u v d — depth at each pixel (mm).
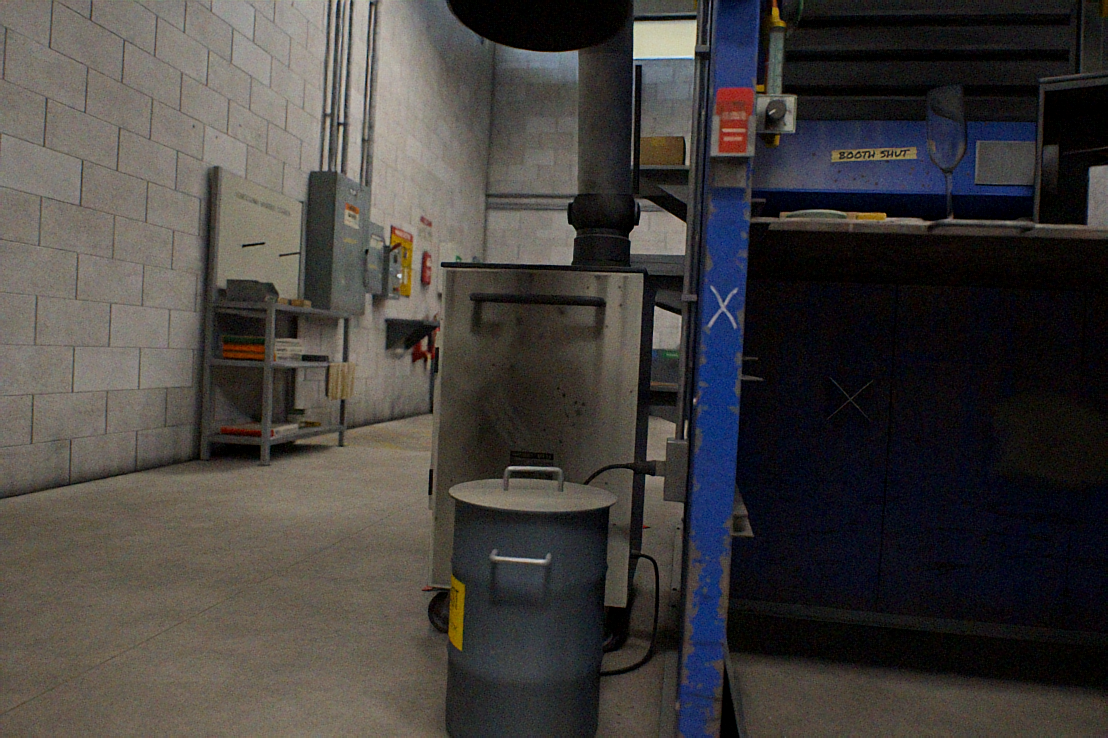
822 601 2015
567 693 1247
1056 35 1489
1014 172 1488
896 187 1532
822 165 1557
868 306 1988
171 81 3703
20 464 2961
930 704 1509
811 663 1700
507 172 9418
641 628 1876
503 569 1226
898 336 1975
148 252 3620
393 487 3591
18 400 2938
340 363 4618
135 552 2284
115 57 3329
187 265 3912
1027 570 1922
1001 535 1933
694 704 1073
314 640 1689
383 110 6240
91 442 3326
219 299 4199
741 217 1055
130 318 3526
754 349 2042
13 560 2127
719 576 1065
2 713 1273
